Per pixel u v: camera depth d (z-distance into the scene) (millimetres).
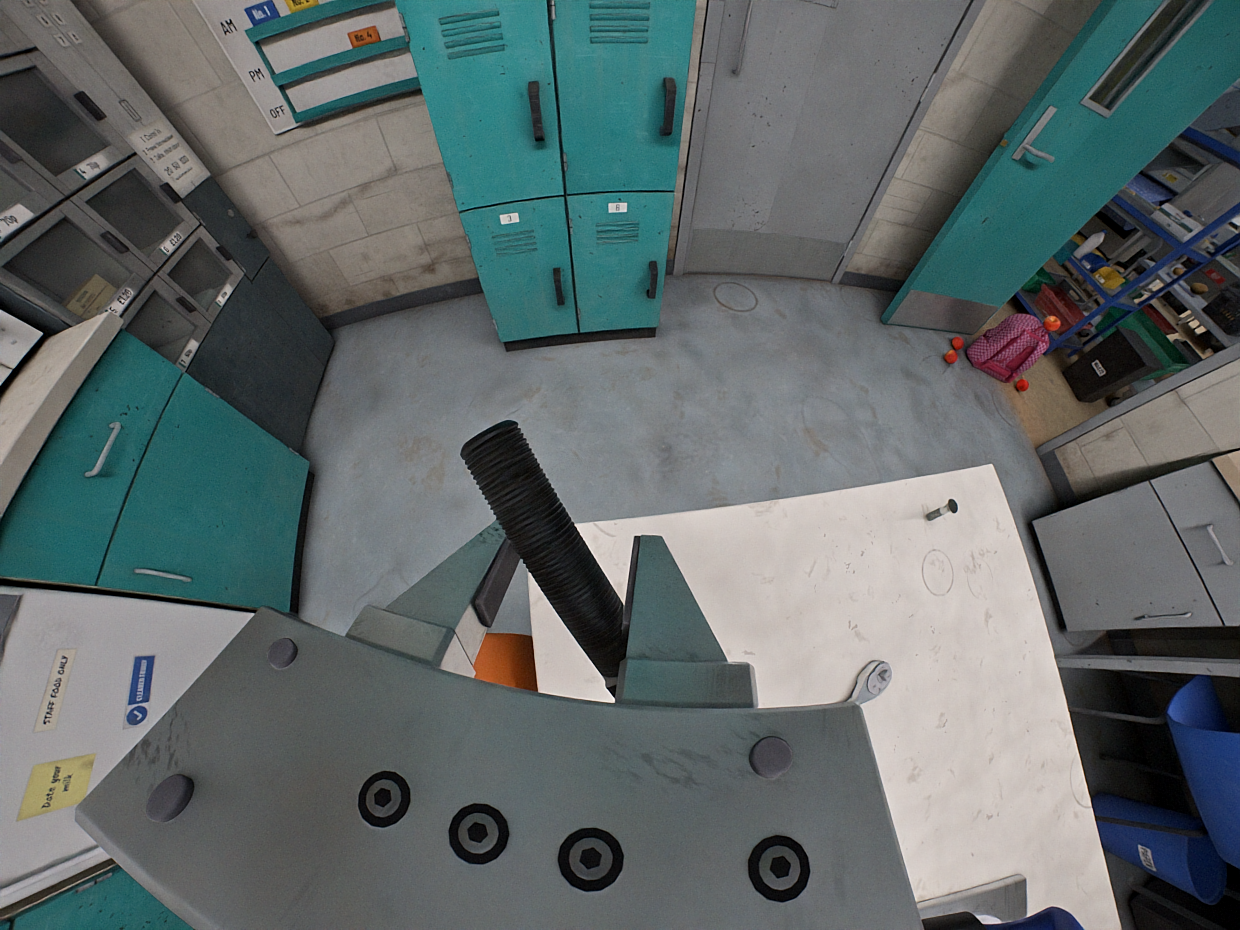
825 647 358
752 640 364
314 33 510
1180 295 1003
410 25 392
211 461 680
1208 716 433
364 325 1541
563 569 96
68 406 343
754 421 1329
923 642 352
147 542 482
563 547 96
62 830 229
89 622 352
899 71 717
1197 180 1588
